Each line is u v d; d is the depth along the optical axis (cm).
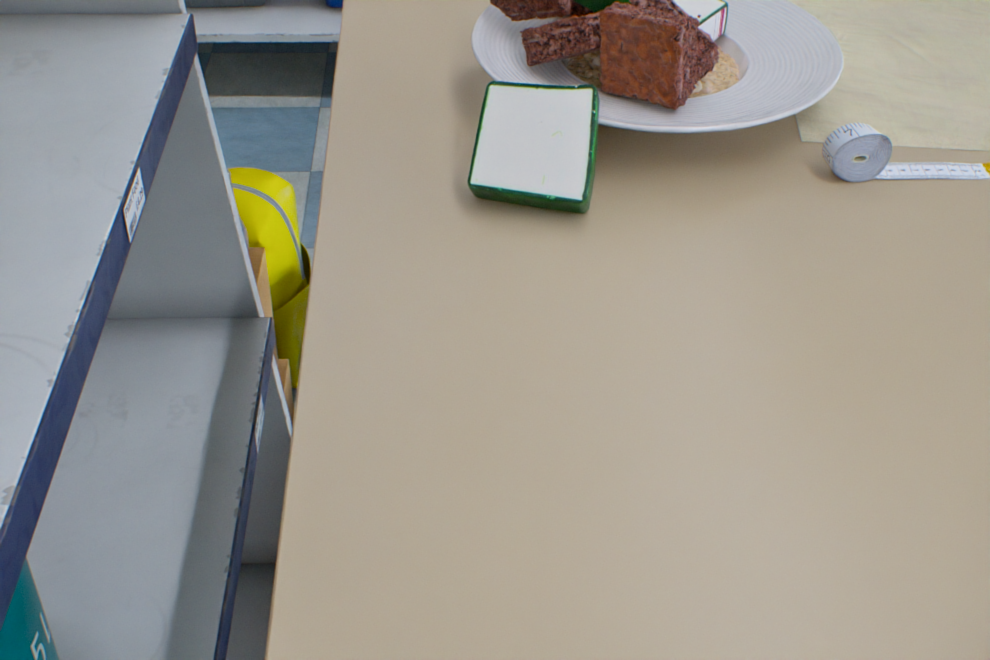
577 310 78.9
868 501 65.8
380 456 67.9
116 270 84.7
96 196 87.7
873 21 115.3
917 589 61.1
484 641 58.1
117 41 107.9
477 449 68.5
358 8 115.9
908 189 91.4
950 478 67.3
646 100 93.3
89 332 78.0
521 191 86.3
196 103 118.7
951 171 93.2
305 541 62.9
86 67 103.8
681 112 92.9
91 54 105.8
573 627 58.9
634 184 91.4
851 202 89.9
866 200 90.1
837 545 63.3
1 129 95.1
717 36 103.6
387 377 73.3
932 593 60.9
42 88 100.7
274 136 279.3
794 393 72.8
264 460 148.3
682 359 75.1
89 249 82.4
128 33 109.3
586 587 60.8
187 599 103.6
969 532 64.2
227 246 129.0
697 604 60.1
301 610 59.4
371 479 66.5
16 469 65.8
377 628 58.6
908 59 108.9
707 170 93.2
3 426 68.5
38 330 75.4
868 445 69.3
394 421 70.2
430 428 69.8
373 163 93.2
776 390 72.9
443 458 67.9
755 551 62.9
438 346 75.7
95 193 88.0
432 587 60.7
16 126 95.6
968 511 65.4
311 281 81.0
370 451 68.2
